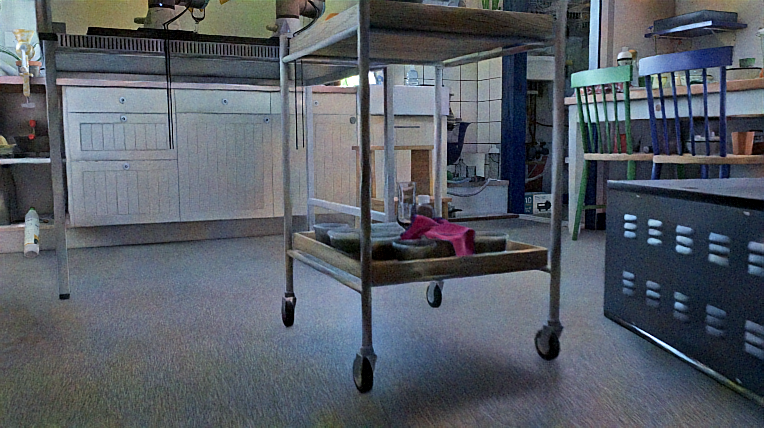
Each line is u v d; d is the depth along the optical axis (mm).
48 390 1388
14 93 3578
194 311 2027
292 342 1702
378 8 1271
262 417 1238
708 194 1419
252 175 3566
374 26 1322
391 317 1937
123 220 3317
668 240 1579
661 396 1326
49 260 2953
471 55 4800
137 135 3307
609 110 3318
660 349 1623
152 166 3350
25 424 1221
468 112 4826
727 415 1234
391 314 1971
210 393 1360
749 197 1298
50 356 1610
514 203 4518
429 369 1491
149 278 2534
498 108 4606
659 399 1310
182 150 3403
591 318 1909
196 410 1274
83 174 3222
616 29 3721
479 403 1295
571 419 1219
